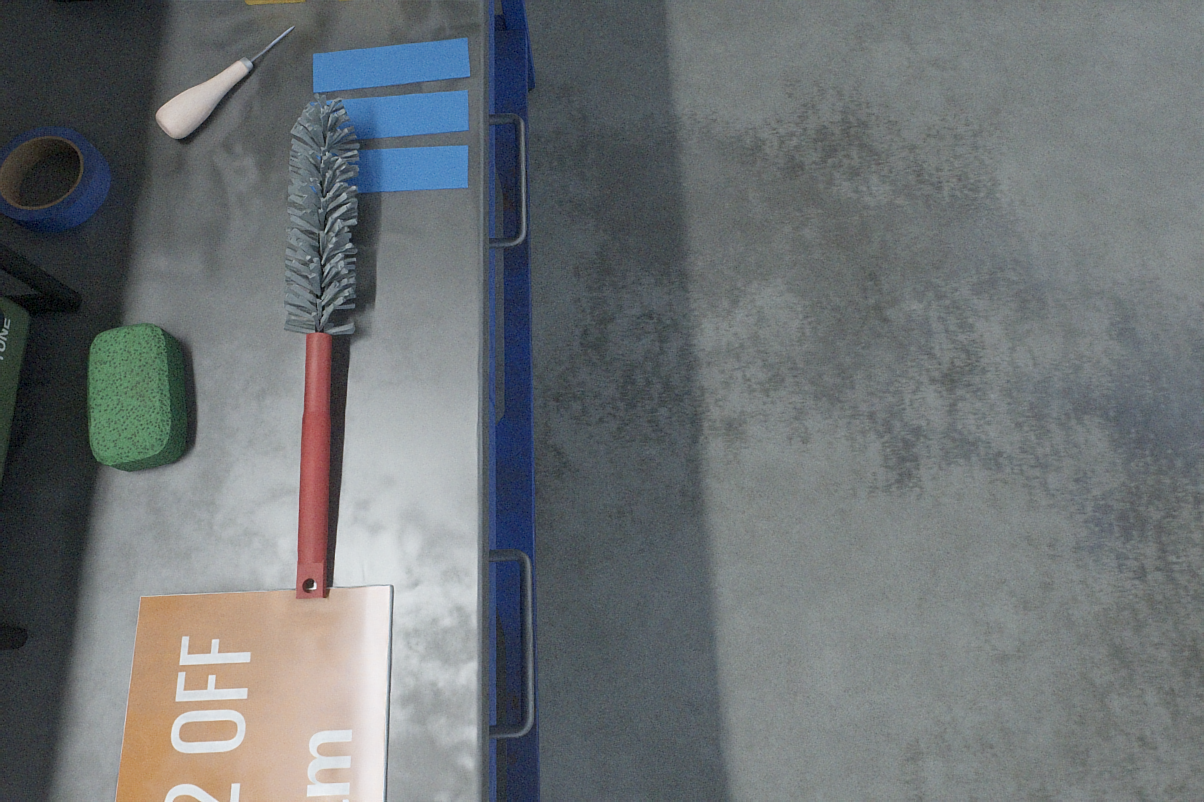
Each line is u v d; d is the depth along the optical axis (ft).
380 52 2.704
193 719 2.085
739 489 5.233
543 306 5.640
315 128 2.338
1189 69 6.110
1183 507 5.144
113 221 2.539
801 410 5.381
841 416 5.364
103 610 2.187
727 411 5.389
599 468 5.292
